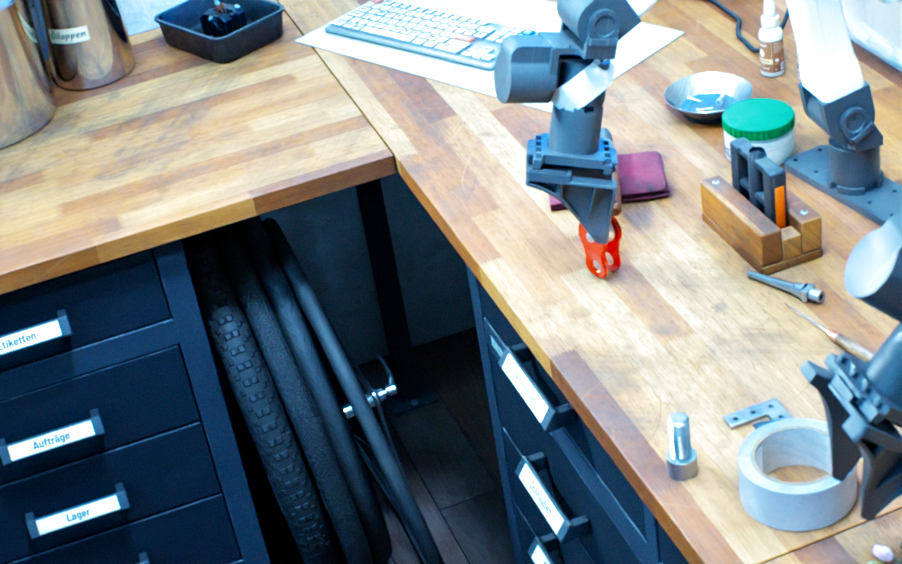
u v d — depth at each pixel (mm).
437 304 3216
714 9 2409
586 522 1866
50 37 2458
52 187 2219
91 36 2450
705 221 1884
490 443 2945
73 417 2204
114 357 2182
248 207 2111
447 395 3091
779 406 1565
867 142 1825
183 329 2198
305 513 2324
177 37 2555
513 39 1681
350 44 2486
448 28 2445
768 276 1753
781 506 1404
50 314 2117
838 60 1777
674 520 1453
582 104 1704
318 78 2399
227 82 2437
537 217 1953
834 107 1797
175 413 2260
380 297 2961
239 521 2387
